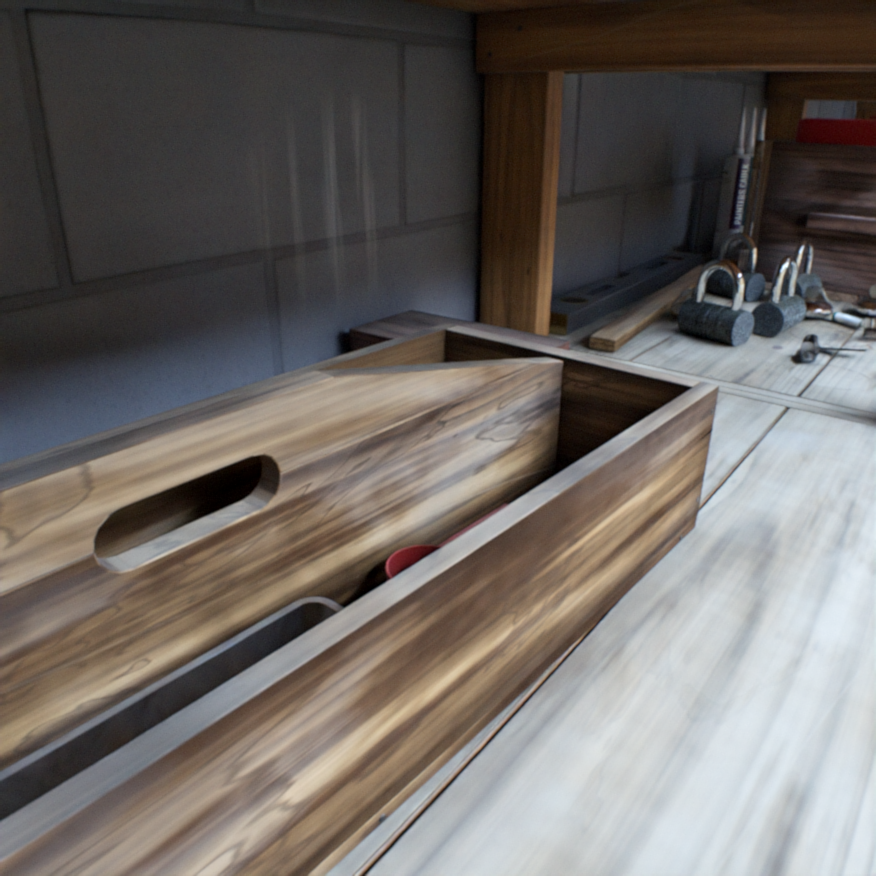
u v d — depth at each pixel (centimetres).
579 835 31.7
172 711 35.2
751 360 93.1
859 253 119.1
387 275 84.9
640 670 41.3
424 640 30.6
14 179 50.7
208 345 67.8
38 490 28.3
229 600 37.4
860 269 119.7
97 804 20.0
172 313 63.9
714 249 158.0
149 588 33.5
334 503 41.5
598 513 40.7
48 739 31.4
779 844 31.0
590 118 112.5
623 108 120.4
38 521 28.6
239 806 24.6
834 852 30.5
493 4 76.4
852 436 71.1
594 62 77.3
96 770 20.9
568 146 109.6
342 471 41.3
